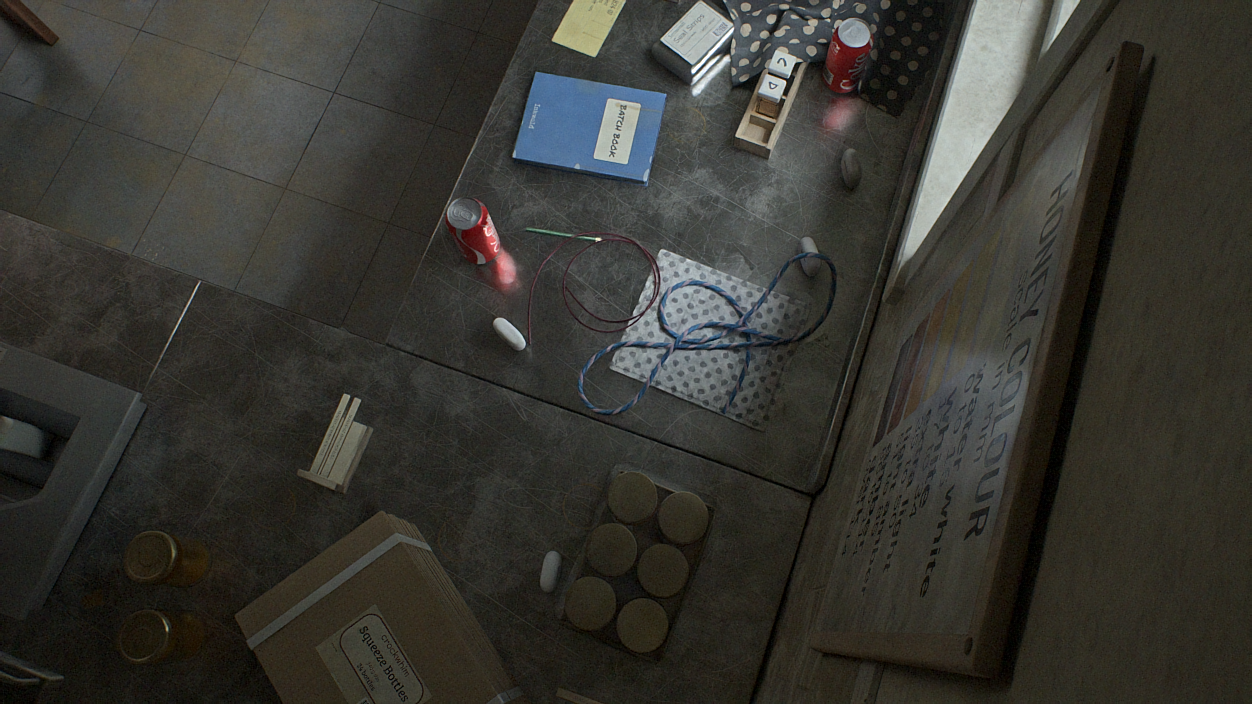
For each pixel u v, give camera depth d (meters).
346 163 2.407
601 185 1.426
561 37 1.502
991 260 0.595
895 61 1.476
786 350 1.341
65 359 1.362
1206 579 0.263
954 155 1.109
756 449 1.305
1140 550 0.307
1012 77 1.138
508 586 1.258
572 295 1.372
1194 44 0.413
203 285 1.391
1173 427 0.313
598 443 1.312
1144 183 0.417
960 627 0.410
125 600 1.262
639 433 1.316
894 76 1.468
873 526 0.699
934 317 0.735
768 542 1.269
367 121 2.441
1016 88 1.133
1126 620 0.301
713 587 1.253
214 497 1.300
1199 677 0.251
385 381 1.343
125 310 1.382
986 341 0.537
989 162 0.776
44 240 1.417
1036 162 0.561
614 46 1.496
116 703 1.224
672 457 1.304
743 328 1.335
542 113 1.443
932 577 0.484
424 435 1.320
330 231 2.353
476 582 1.260
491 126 1.459
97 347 1.366
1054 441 0.423
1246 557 0.248
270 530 1.285
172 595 1.263
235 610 1.255
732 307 1.361
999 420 0.456
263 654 1.088
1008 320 0.503
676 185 1.424
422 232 2.347
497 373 1.344
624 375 1.340
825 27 1.462
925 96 1.431
